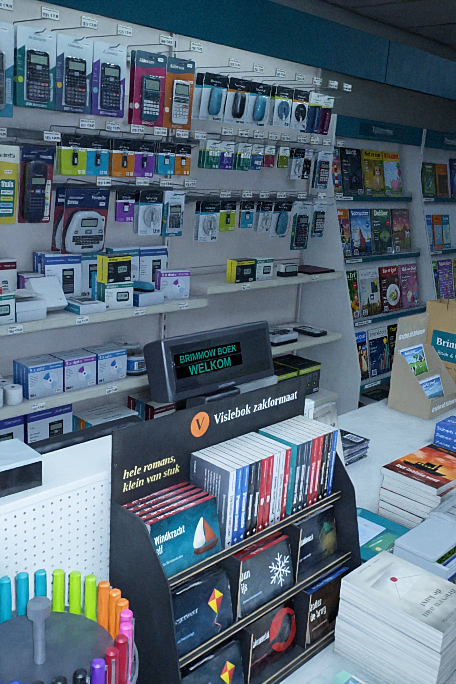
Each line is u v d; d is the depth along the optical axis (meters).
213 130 3.213
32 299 2.442
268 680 0.990
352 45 3.155
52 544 0.859
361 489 1.651
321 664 1.058
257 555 1.000
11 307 2.364
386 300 4.275
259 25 2.703
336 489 1.155
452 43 4.620
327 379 3.995
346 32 3.103
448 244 4.955
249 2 2.638
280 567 1.037
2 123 2.467
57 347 2.850
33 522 0.830
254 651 1.004
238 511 0.970
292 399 1.150
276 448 1.027
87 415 2.933
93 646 0.746
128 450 0.903
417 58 3.571
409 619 0.979
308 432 1.097
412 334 2.257
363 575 1.067
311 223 3.915
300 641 1.075
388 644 1.009
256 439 1.056
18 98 2.279
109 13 2.211
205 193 3.265
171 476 0.975
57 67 2.352
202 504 0.934
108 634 0.766
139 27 2.796
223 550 0.951
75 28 2.363
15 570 0.826
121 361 2.748
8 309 2.356
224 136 3.273
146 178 2.624
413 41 4.382
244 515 0.983
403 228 4.481
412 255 4.468
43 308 2.455
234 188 3.400
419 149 4.434
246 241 3.549
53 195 2.680
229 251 3.474
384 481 1.488
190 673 0.895
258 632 1.010
